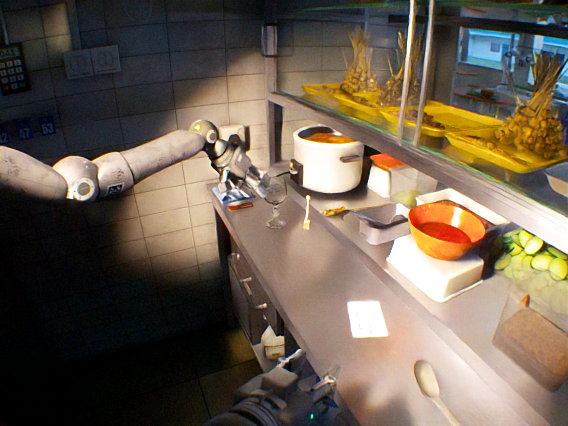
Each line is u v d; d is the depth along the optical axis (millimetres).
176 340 1643
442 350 651
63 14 893
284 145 1450
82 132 1086
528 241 732
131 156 641
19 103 949
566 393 487
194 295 1604
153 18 1020
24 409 966
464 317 676
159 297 1525
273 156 1389
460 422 510
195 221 1433
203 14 1081
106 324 1466
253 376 1473
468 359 610
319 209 1094
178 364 1517
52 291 1282
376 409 547
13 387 944
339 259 930
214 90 1222
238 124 1318
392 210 994
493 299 718
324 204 1124
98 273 1342
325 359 645
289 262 919
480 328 646
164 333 1631
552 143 624
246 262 1010
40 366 1223
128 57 1045
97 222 1250
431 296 730
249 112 1318
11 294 1141
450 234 773
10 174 456
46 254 1208
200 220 1441
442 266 736
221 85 1224
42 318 1310
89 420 1226
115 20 972
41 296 1269
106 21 961
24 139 979
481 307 699
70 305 1346
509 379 532
